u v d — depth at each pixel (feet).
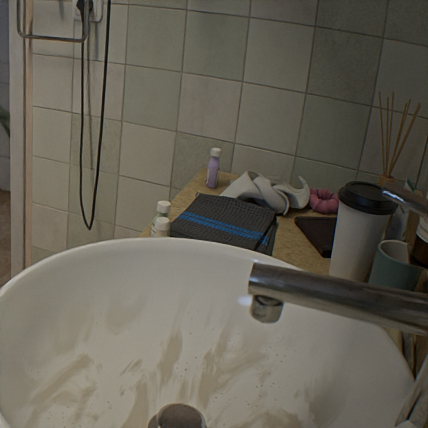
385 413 1.321
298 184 3.980
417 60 3.152
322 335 1.731
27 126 5.299
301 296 1.238
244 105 4.014
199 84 4.160
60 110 4.987
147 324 2.057
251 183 3.223
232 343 1.952
